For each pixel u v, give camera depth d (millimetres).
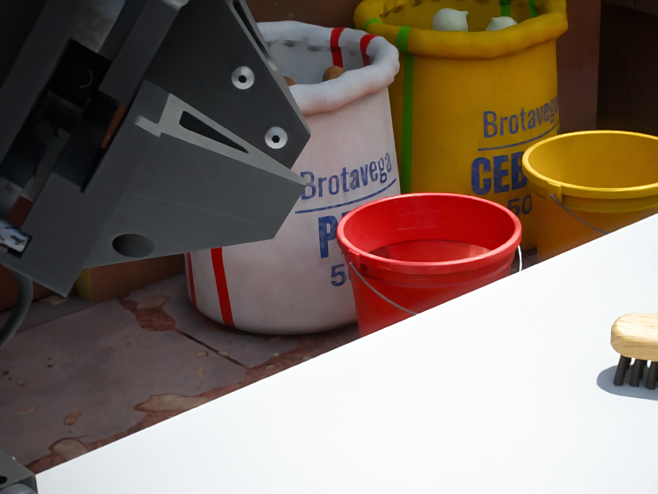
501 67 2827
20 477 868
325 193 2625
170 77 411
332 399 1074
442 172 2889
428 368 1111
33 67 337
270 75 412
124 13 360
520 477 982
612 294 1213
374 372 1107
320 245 2654
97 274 2860
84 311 2852
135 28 349
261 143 419
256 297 2687
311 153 2590
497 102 2846
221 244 381
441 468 993
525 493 966
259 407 1066
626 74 3175
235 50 409
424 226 2651
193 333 2774
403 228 2645
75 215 355
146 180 358
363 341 1150
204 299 2753
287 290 2677
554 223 2725
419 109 2859
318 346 2720
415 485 976
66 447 2425
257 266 2653
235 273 2671
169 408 2526
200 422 1050
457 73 2820
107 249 365
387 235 2636
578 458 1001
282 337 2741
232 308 2717
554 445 1015
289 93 421
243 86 411
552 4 2940
